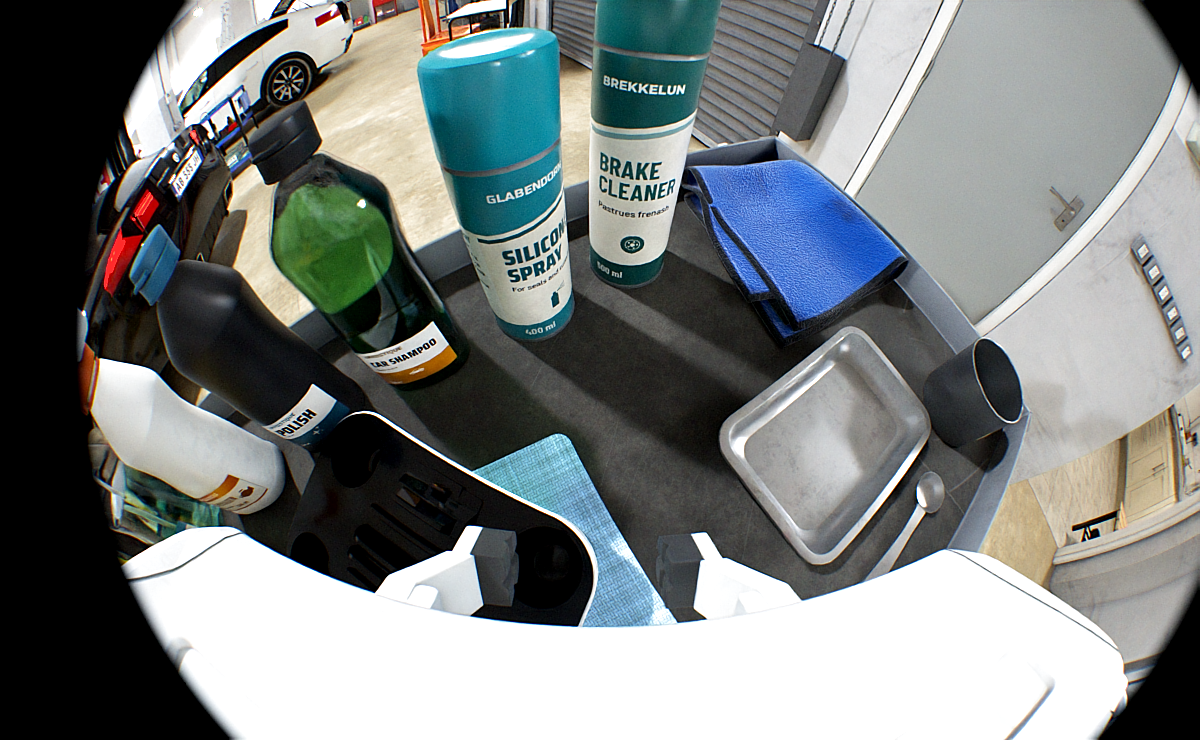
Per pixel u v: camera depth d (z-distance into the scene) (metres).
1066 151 0.528
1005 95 0.627
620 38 0.129
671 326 0.284
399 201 1.502
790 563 0.205
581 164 1.782
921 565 0.061
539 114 0.125
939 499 0.228
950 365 0.261
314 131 0.078
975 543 0.188
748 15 1.273
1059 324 0.781
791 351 0.289
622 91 0.154
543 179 0.154
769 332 0.295
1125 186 0.354
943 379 0.263
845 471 0.239
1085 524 0.952
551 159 0.151
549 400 0.240
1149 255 0.328
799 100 1.233
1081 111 0.395
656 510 0.214
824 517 0.220
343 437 0.158
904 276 0.349
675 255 0.322
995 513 0.195
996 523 1.083
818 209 0.359
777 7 1.138
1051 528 1.065
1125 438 1.437
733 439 0.236
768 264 0.316
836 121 1.257
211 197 0.771
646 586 0.188
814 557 0.186
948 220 1.083
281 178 0.073
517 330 0.246
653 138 0.179
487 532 0.085
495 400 0.233
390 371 0.191
